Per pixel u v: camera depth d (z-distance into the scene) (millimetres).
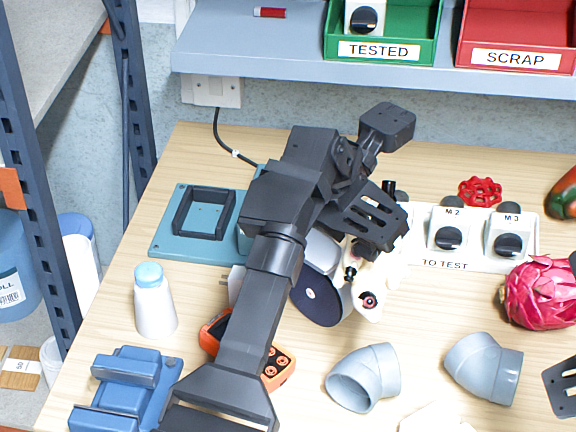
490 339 1102
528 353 1162
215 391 784
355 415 1125
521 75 1171
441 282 1264
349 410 1128
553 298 1126
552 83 1166
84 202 1854
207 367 794
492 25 1257
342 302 1161
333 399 1135
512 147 1467
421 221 1348
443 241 1261
